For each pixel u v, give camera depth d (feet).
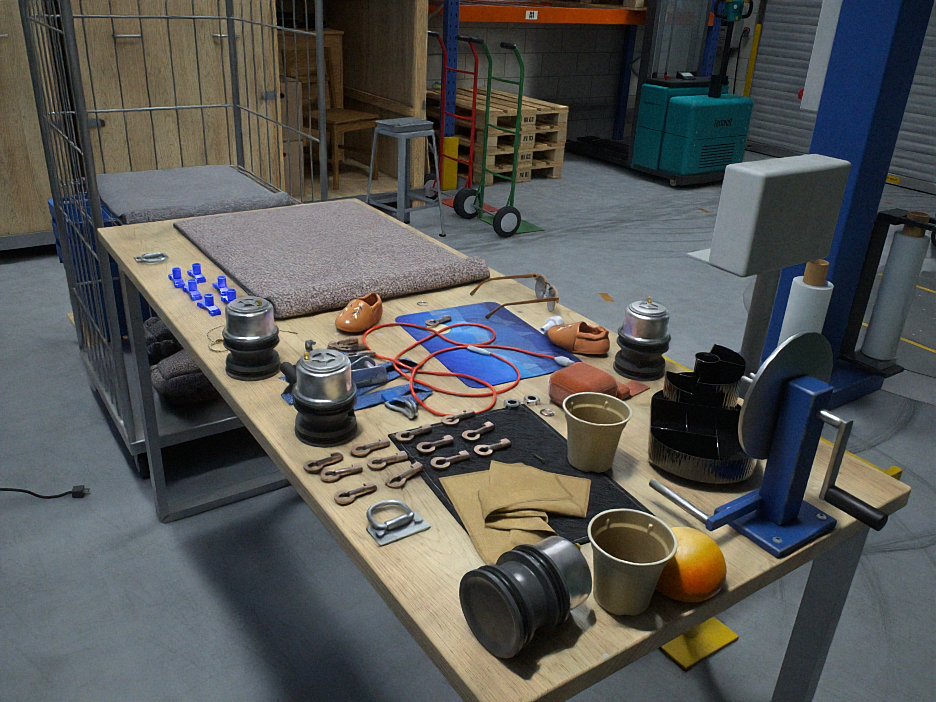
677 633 2.828
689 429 3.880
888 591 7.237
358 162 20.298
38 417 9.255
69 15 6.201
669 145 20.950
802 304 9.427
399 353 4.581
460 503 3.318
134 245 6.135
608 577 2.727
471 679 2.510
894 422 10.127
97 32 13.189
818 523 3.267
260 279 5.417
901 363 11.537
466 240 16.191
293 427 3.830
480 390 4.262
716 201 20.154
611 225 17.699
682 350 11.820
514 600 2.472
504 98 21.676
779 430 3.135
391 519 3.152
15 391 9.776
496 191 19.987
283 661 6.184
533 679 2.522
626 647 2.665
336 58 19.147
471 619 2.658
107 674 5.986
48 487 8.051
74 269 8.932
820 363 3.183
